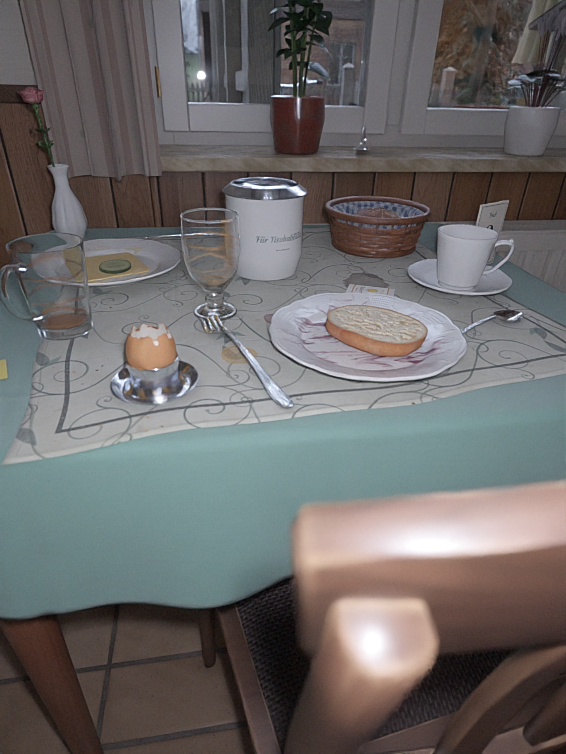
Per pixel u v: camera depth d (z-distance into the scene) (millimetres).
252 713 477
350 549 122
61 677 599
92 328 548
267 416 411
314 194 1100
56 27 807
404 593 130
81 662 951
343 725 155
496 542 119
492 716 259
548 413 429
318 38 946
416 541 121
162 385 423
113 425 395
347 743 173
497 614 142
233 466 394
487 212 719
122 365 479
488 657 517
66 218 822
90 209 1042
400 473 428
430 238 914
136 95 859
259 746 453
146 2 1025
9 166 977
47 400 423
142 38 827
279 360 495
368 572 124
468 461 434
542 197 1191
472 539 120
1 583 408
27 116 936
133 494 391
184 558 420
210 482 396
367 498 437
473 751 299
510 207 1191
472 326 560
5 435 382
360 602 132
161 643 987
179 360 473
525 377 477
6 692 902
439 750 299
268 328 560
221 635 1004
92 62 847
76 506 388
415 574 125
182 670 943
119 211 1053
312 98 992
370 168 1057
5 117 931
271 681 496
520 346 536
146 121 887
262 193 622
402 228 769
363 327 500
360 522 126
